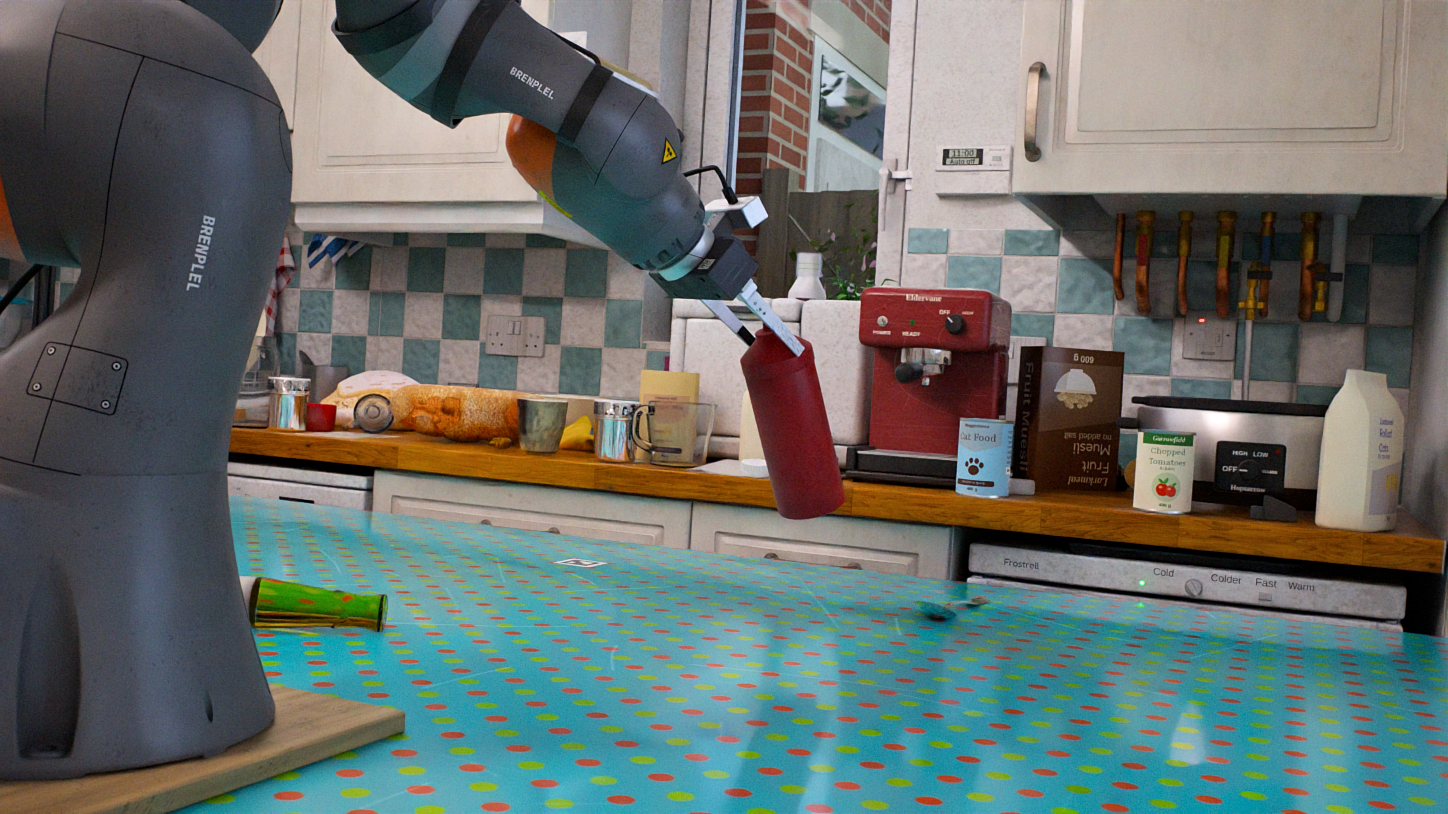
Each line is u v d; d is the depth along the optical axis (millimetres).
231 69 735
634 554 1784
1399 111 1754
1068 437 2043
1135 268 2268
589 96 1161
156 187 707
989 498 1782
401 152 2524
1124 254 2276
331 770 762
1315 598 1610
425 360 2878
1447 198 1827
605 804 734
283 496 2267
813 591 1554
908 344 1925
